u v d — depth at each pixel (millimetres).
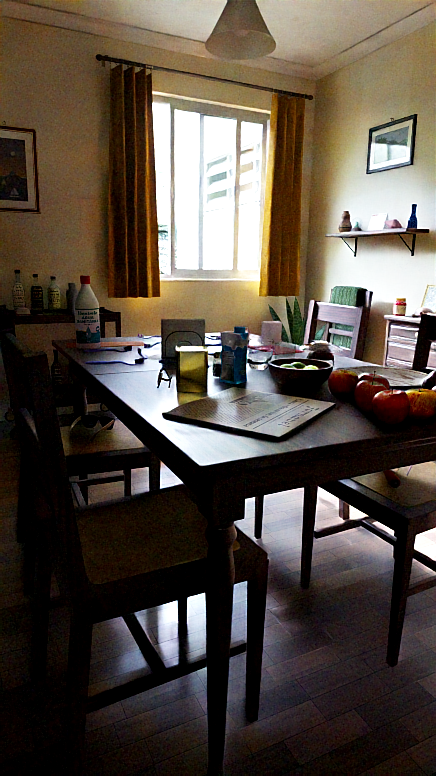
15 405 1175
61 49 3269
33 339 3564
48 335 3603
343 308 2173
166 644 1484
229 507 922
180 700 1292
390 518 1358
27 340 3548
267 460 860
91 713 1248
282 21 3257
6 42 3132
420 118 3212
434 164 3148
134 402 1176
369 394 1092
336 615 1622
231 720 1237
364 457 1073
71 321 3172
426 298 3115
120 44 3413
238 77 3810
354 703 1291
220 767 1073
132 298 3809
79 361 1660
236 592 1729
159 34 3447
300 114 3970
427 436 1021
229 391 1259
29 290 3487
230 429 984
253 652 1181
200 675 1373
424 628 1568
